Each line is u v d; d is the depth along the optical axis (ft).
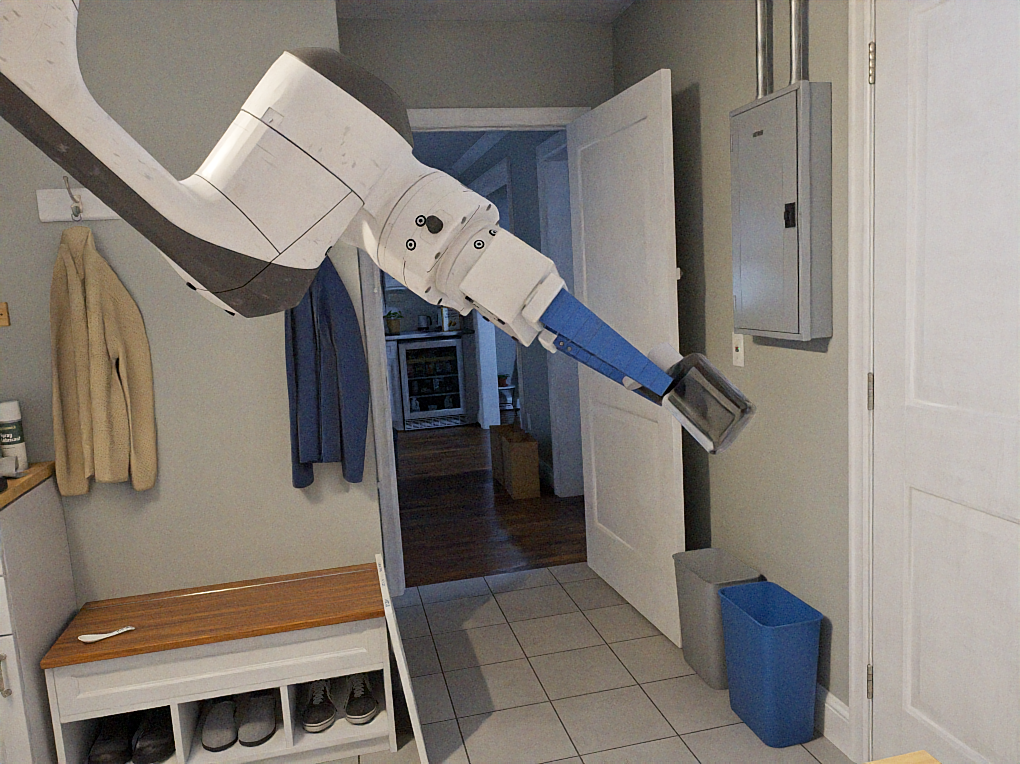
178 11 7.525
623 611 10.491
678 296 9.881
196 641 6.979
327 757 7.552
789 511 7.833
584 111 11.246
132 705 7.005
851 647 6.952
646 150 8.959
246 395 8.095
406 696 7.090
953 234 5.505
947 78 5.435
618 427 10.465
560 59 11.124
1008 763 5.460
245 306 1.648
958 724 5.879
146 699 7.028
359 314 8.265
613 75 11.332
